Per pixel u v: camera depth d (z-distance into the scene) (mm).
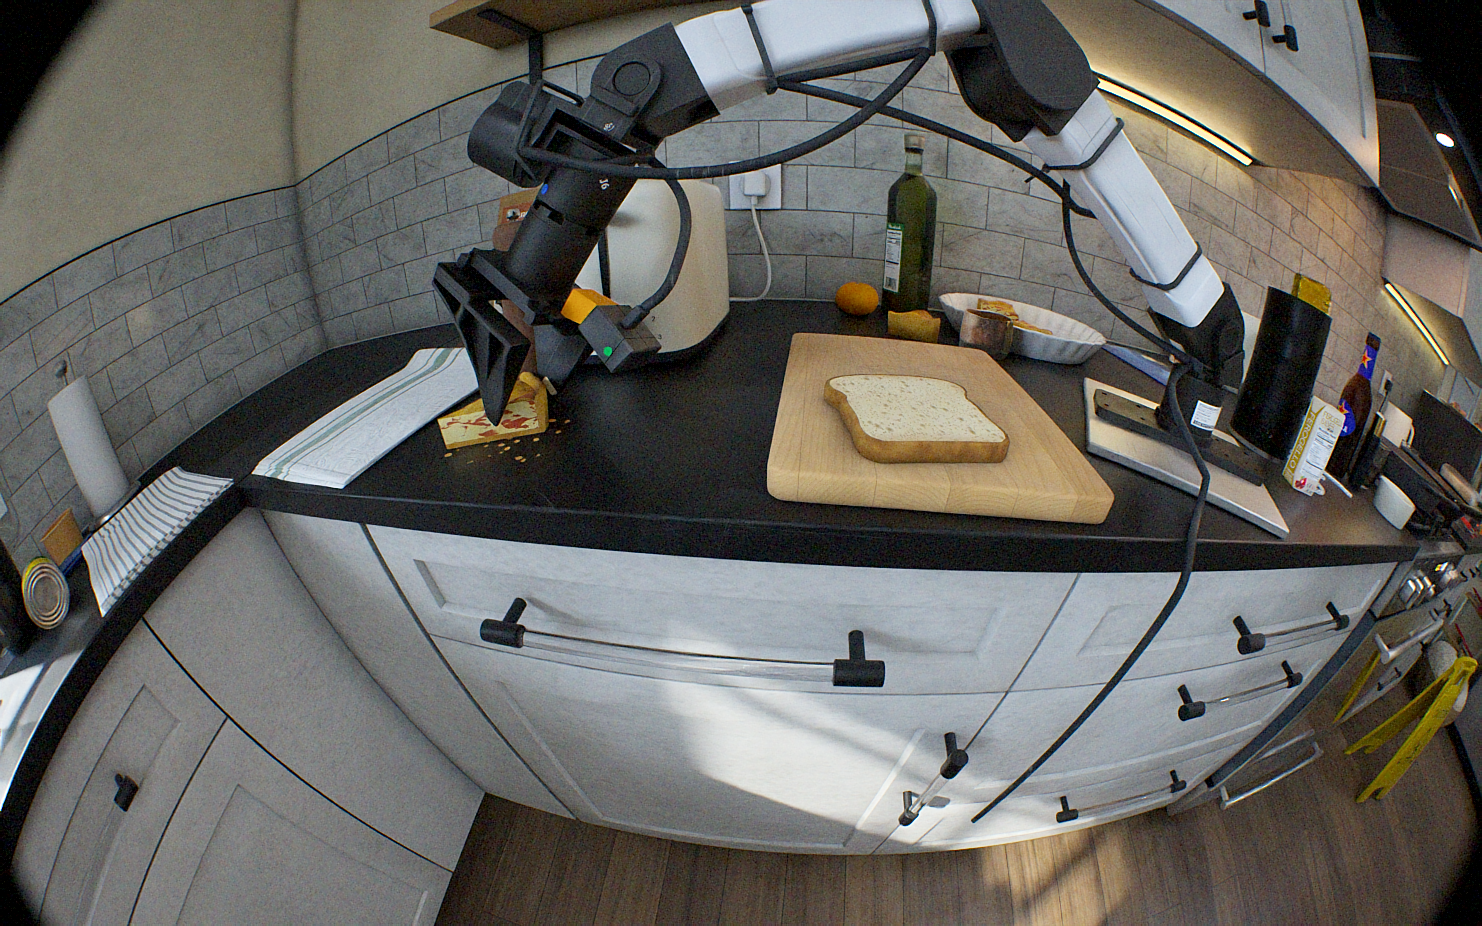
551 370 363
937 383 326
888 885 722
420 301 804
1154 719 394
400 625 423
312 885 317
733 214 677
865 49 187
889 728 400
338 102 512
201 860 164
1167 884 521
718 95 211
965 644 329
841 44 181
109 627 134
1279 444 294
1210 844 545
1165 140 422
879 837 630
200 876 150
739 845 718
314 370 698
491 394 305
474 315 262
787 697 381
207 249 437
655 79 190
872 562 253
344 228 697
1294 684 278
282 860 286
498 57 510
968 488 235
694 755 492
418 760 619
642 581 317
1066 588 277
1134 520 234
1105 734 413
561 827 839
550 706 472
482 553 325
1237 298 538
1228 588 257
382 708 556
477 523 275
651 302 273
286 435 404
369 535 348
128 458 344
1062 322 614
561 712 476
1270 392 288
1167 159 443
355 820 441
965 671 339
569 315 290
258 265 594
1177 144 416
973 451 249
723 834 700
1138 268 245
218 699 269
